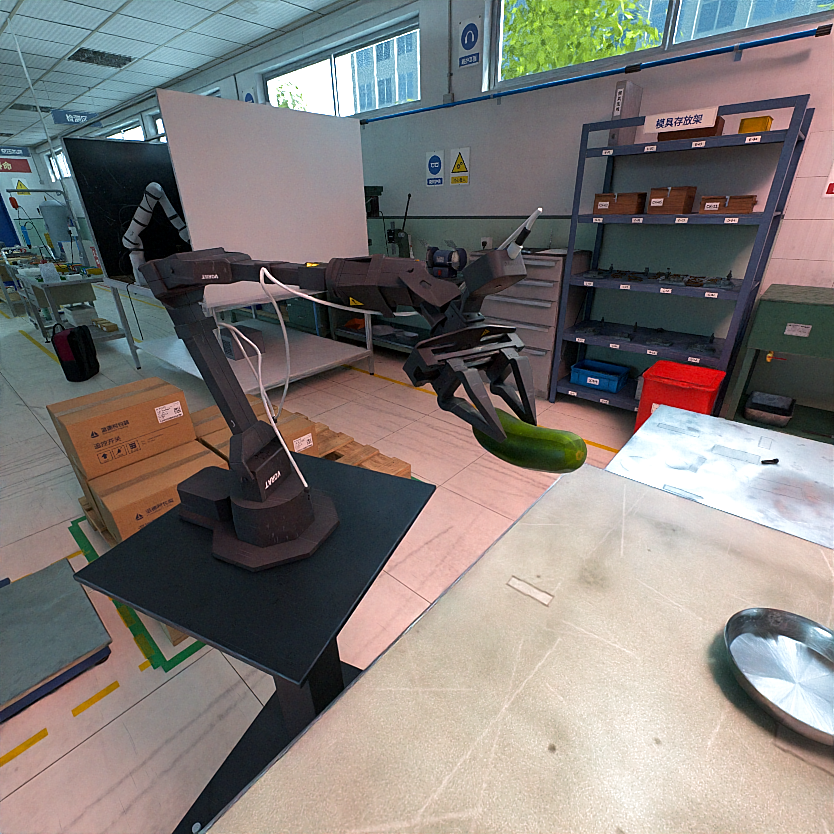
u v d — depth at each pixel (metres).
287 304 4.647
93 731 1.224
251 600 0.612
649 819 0.386
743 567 0.646
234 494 0.702
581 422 2.860
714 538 0.702
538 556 0.675
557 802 0.399
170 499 1.657
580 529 0.729
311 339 3.965
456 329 0.455
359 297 0.528
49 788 1.105
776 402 2.502
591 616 0.576
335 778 0.419
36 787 1.108
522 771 0.421
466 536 1.906
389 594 1.632
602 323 3.009
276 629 0.569
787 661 0.502
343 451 2.351
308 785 0.415
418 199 3.878
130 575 0.659
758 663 0.500
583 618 0.573
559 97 2.866
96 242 3.556
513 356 0.474
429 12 3.240
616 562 0.661
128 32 4.115
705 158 2.484
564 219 3.110
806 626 0.517
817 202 2.249
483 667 0.516
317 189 2.857
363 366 3.956
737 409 2.501
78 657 1.321
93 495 1.700
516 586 0.624
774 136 1.938
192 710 1.269
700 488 0.940
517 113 3.074
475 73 3.171
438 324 0.473
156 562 0.682
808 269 2.358
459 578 0.638
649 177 2.691
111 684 1.344
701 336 2.764
